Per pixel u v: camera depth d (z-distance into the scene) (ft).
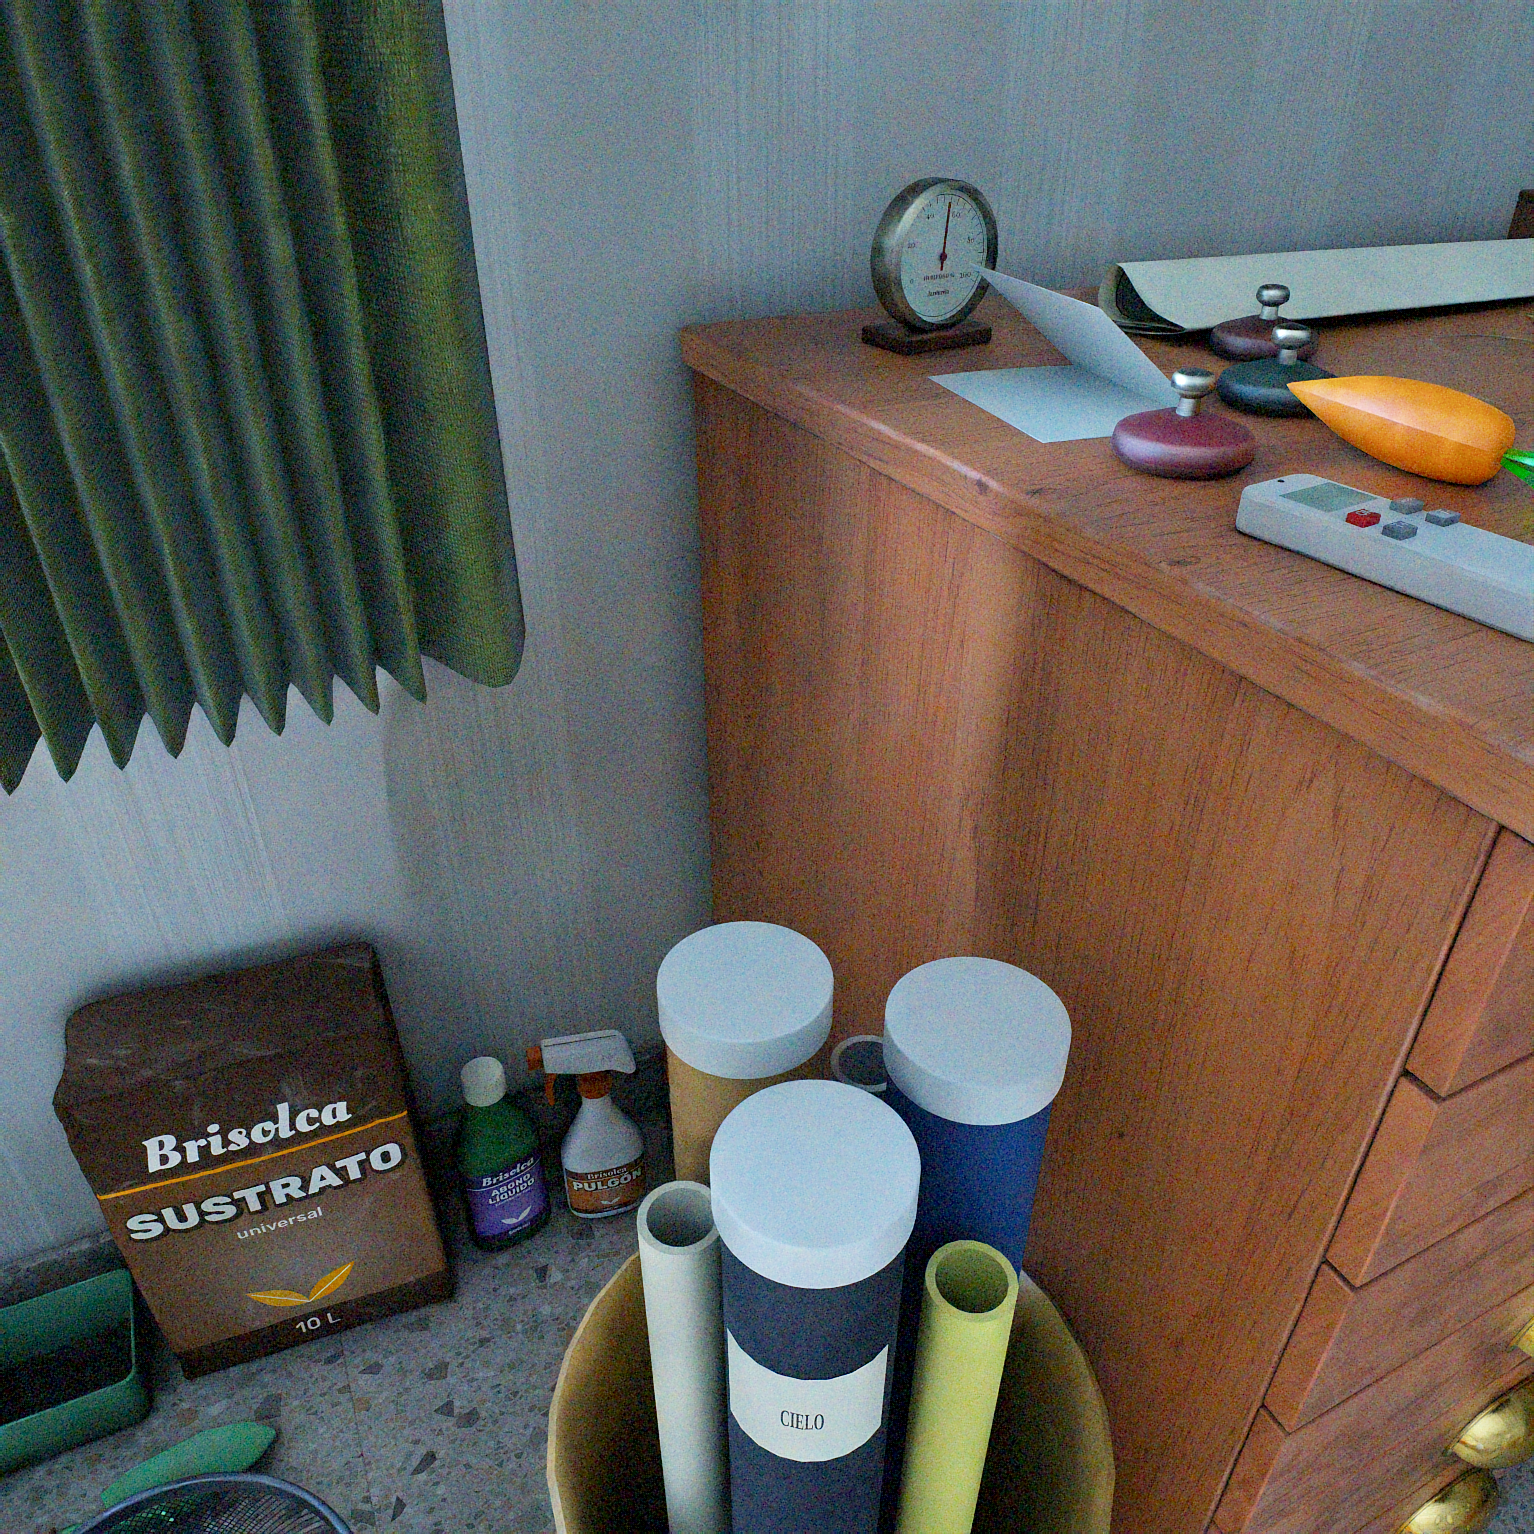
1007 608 1.936
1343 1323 1.620
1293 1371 1.730
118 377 1.405
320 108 1.355
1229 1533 1.976
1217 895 1.636
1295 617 1.400
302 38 1.324
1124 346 2.021
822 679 2.657
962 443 2.005
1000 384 2.333
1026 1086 1.491
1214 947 1.667
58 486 1.525
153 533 1.592
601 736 3.388
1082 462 1.915
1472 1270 1.780
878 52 2.785
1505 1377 2.253
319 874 3.202
